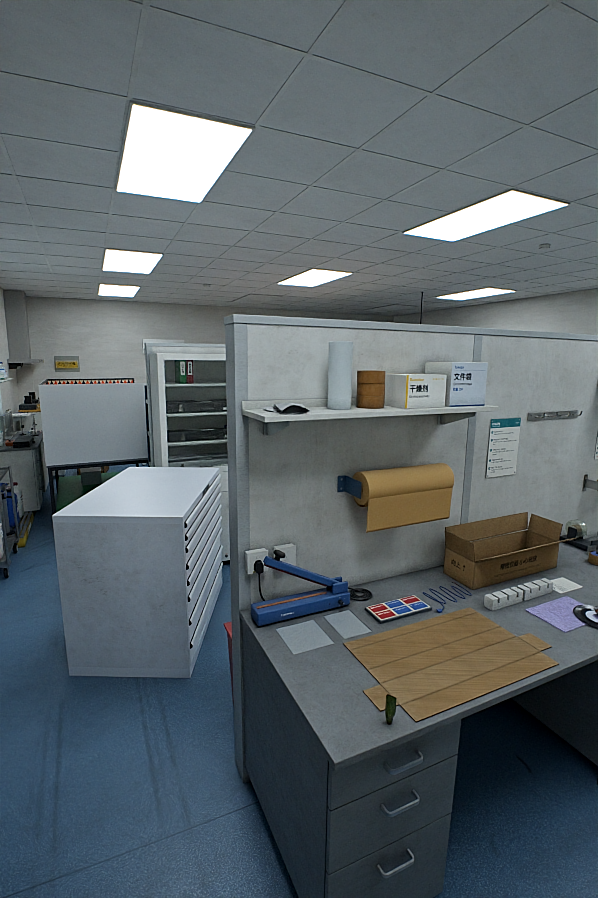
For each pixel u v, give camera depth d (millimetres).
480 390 1902
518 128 2221
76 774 2014
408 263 5350
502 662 1506
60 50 1667
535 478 2447
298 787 1395
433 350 2015
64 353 8535
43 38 1599
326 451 1876
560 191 3027
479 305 8902
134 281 6667
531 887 1567
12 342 7519
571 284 6522
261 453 1757
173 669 2661
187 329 9398
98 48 1661
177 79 1860
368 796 1246
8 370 7403
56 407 4715
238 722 1979
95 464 4995
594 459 2640
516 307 8134
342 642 1625
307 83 1887
